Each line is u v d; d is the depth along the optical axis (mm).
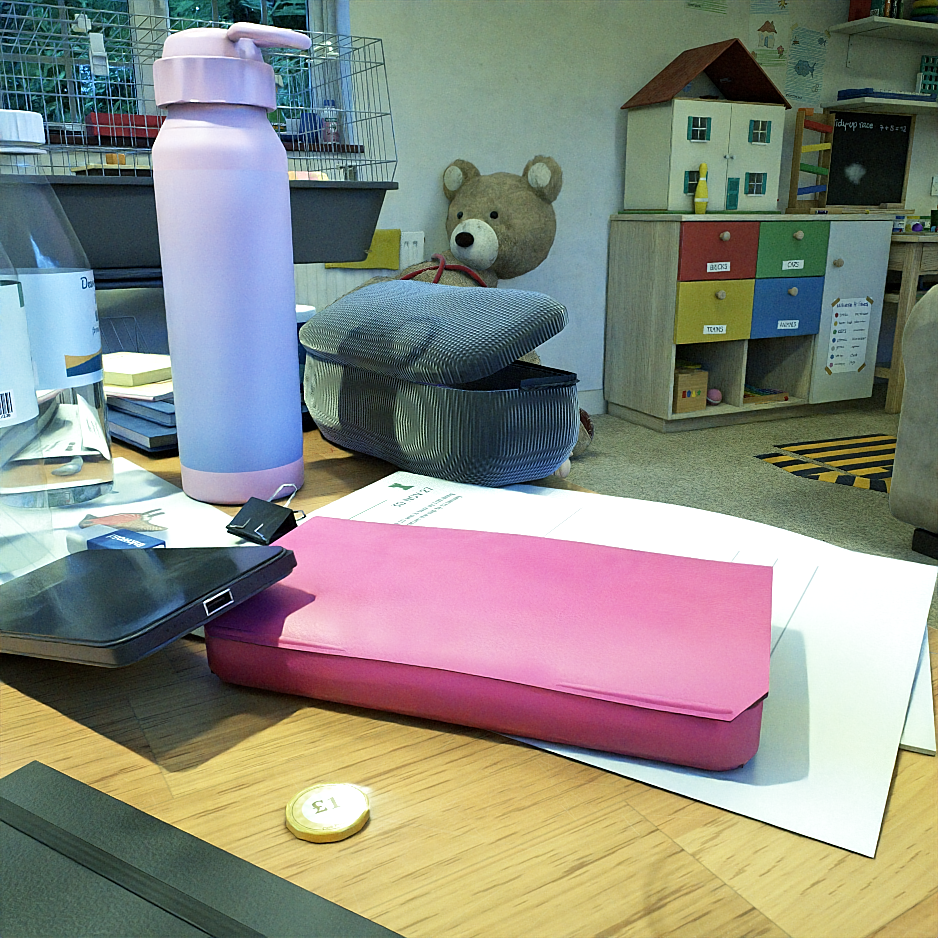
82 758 276
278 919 201
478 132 3219
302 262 1898
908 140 4104
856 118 3940
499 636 285
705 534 444
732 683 259
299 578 330
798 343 3629
